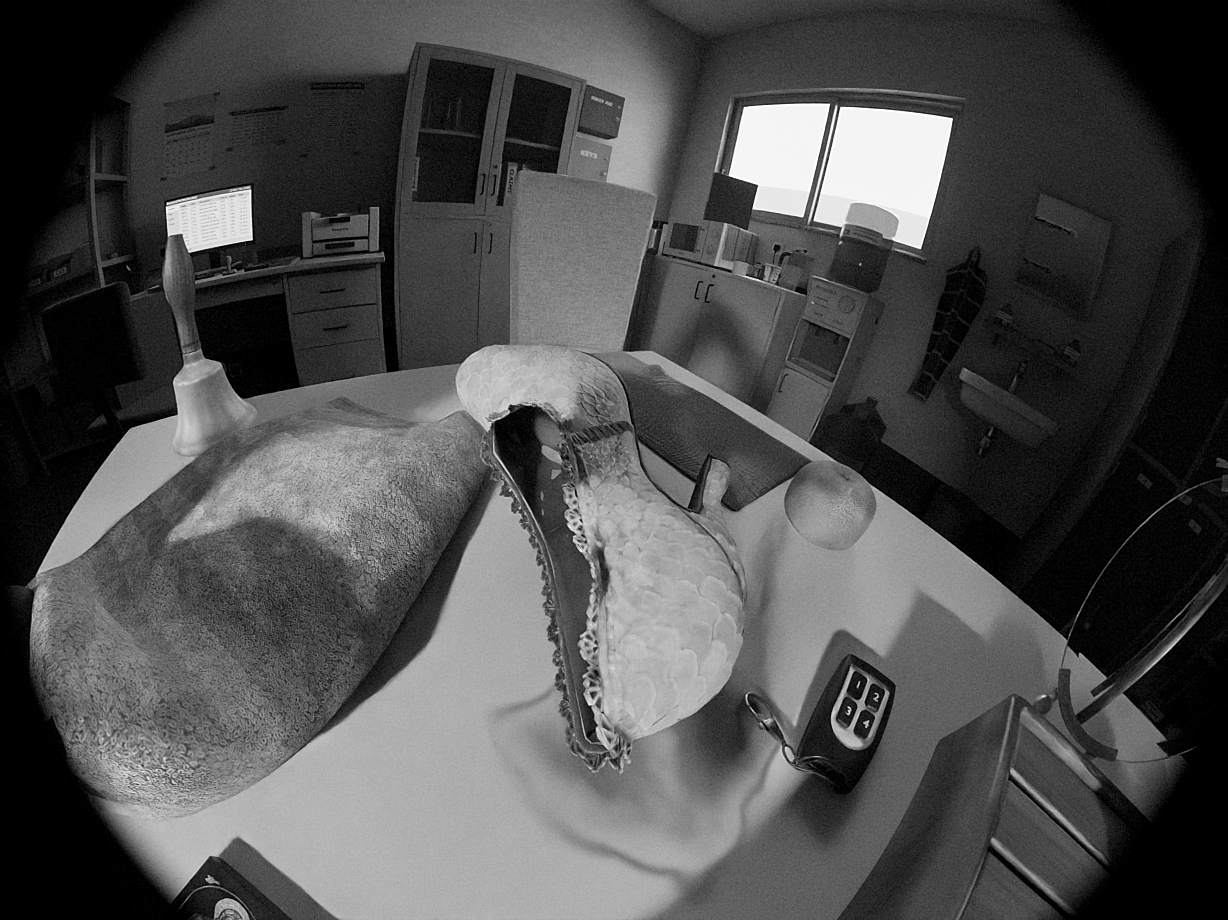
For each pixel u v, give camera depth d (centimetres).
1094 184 52.4
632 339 248.7
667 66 179.1
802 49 130.4
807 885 6.5
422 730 9.6
